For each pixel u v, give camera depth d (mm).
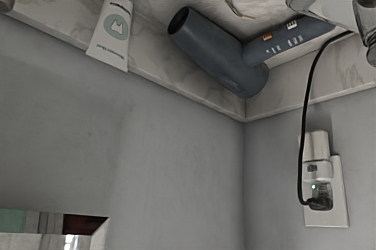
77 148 375
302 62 552
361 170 442
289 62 575
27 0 351
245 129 638
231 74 490
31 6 353
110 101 425
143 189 430
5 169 315
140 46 460
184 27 427
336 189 457
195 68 542
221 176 557
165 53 496
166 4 451
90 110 399
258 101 606
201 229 491
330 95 495
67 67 390
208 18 475
